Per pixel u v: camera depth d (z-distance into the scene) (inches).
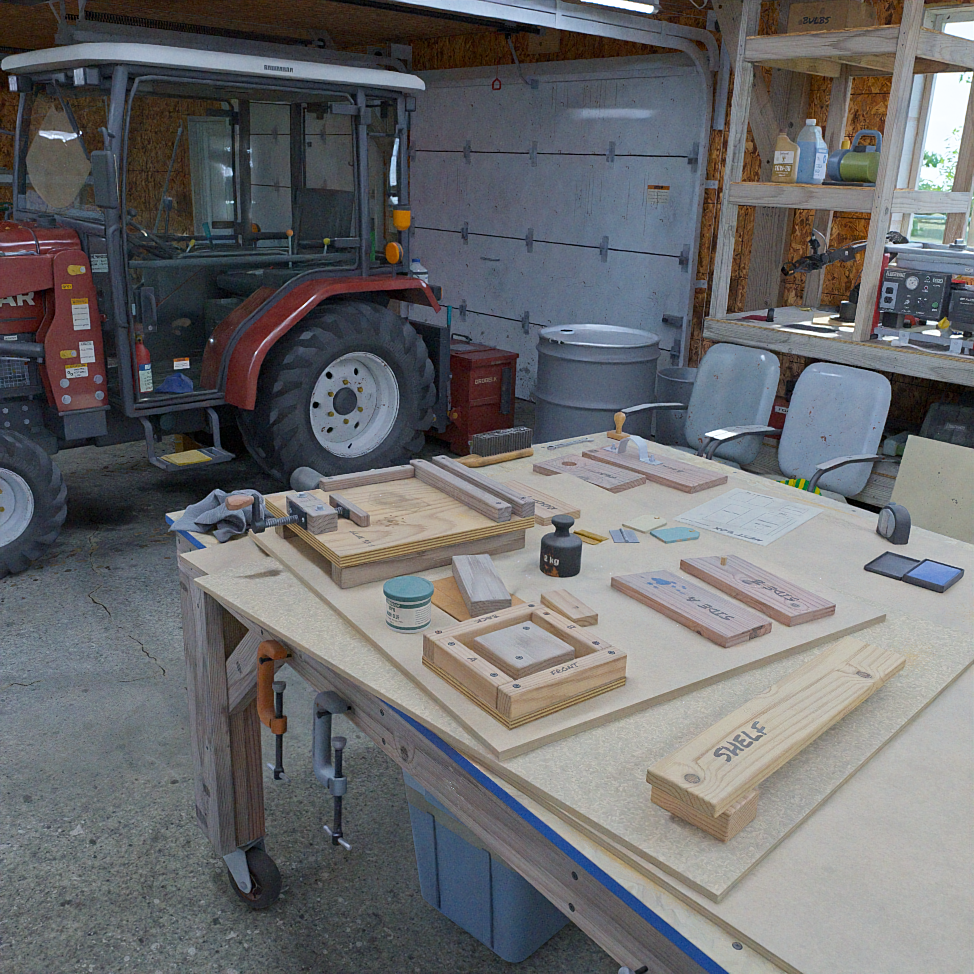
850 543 75.60
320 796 104.14
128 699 121.27
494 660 50.63
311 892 90.48
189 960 82.35
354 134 176.38
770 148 202.73
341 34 286.08
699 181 221.35
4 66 171.06
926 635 59.80
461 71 275.94
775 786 44.49
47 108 373.95
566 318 263.71
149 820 99.44
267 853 95.34
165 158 409.37
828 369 162.84
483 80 267.67
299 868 93.48
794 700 47.77
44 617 141.71
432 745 50.94
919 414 198.16
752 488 87.98
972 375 149.16
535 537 71.71
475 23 236.32
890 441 173.13
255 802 85.02
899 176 192.42
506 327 282.12
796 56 160.74
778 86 205.00
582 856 41.06
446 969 82.38
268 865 86.51
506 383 222.96
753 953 36.09
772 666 55.35
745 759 42.59
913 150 193.37
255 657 73.29
